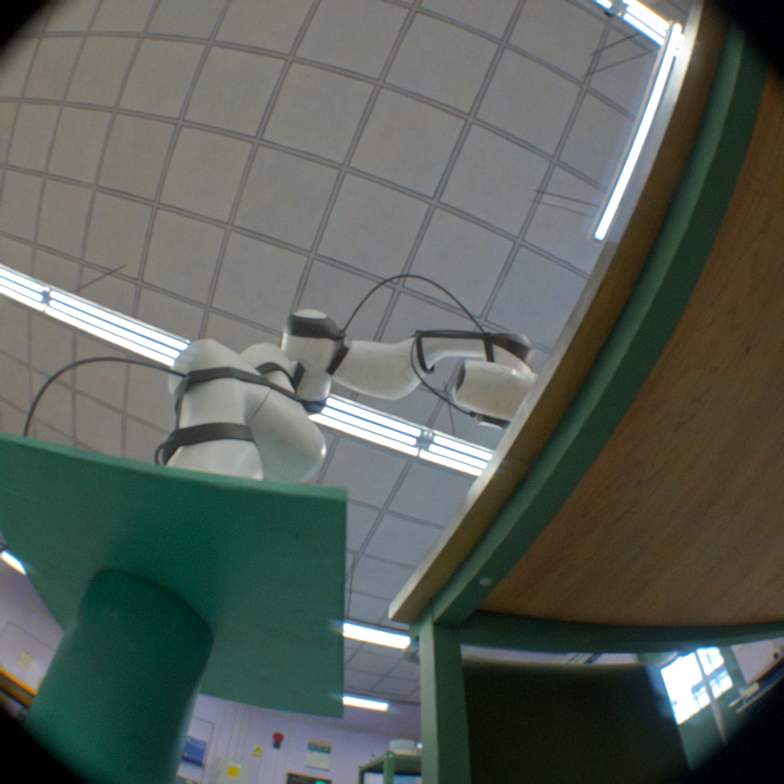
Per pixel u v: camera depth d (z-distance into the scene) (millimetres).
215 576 275
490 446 3458
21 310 3044
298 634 302
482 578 473
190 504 245
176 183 2637
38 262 2856
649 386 406
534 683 564
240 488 238
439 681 436
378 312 3018
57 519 266
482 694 528
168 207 2706
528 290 2910
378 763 1531
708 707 1843
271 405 589
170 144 2512
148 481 240
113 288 2967
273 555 260
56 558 291
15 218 2672
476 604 496
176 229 2780
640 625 609
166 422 3469
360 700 3973
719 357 388
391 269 2888
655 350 346
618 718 516
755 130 276
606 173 2517
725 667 1927
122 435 3554
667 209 328
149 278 2935
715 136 261
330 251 2846
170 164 2575
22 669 3317
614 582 544
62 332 3133
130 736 177
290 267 2897
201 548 262
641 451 441
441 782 313
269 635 306
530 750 446
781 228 317
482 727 477
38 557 296
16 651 3470
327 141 2530
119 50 2145
